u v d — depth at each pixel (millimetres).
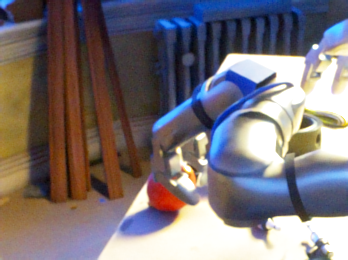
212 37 3527
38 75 3357
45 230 3095
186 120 987
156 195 1268
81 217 3194
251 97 910
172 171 1034
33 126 3406
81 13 3365
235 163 813
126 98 3726
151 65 3719
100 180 3495
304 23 3678
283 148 881
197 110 976
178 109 993
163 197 1265
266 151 832
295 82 1879
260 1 3699
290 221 1286
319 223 1281
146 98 3768
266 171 817
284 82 931
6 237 3039
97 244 3010
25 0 3169
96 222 3161
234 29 3548
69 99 3257
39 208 3255
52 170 3273
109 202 3313
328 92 1780
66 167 3318
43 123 3442
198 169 1084
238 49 3667
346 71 1284
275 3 3620
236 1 3648
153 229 1255
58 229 3104
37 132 3431
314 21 3984
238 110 891
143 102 3769
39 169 3459
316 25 3997
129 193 3389
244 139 839
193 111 980
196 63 3606
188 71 3537
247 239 1233
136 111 3770
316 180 810
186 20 3588
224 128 862
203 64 3554
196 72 3621
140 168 3517
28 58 3295
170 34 3435
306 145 1500
